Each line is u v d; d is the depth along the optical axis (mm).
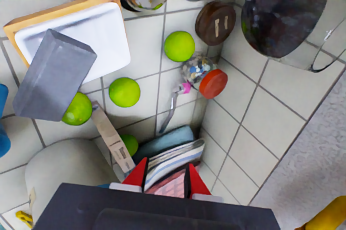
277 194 529
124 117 475
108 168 422
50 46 239
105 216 95
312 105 383
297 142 443
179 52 383
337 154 388
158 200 132
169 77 475
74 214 115
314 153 421
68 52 251
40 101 268
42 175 377
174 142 581
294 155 458
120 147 351
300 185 469
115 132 363
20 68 306
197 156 608
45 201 351
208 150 680
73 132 424
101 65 323
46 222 109
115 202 126
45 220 110
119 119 470
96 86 390
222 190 688
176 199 135
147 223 95
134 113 484
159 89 481
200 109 618
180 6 384
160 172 564
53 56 245
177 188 624
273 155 485
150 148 552
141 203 128
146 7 307
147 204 128
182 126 605
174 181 580
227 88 533
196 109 607
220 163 652
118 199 128
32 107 268
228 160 617
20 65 304
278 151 471
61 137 416
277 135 461
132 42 376
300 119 409
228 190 662
